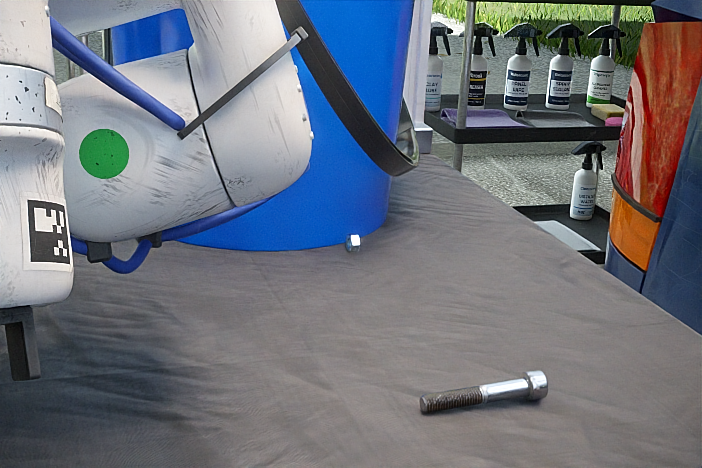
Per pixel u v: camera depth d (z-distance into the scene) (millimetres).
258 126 427
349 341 601
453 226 818
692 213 1023
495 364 582
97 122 416
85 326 600
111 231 432
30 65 329
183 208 437
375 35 716
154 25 696
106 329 598
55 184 346
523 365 583
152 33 699
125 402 516
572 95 3234
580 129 2769
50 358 558
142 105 410
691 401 551
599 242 3098
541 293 690
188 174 428
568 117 2941
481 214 852
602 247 3055
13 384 528
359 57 712
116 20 437
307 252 742
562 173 4345
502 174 4275
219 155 427
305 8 677
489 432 508
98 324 604
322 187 734
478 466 477
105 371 547
